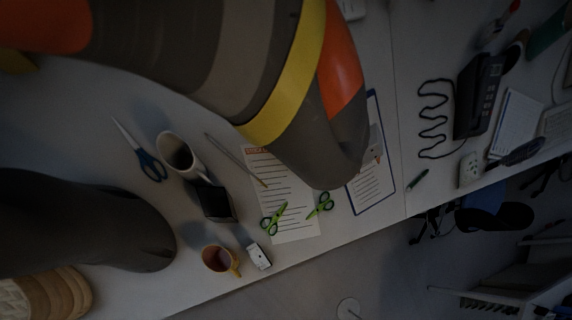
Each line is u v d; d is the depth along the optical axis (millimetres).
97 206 330
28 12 56
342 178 249
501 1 539
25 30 60
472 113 586
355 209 636
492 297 1343
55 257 266
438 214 1392
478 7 526
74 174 402
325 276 1504
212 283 582
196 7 79
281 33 106
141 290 527
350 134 216
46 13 58
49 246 254
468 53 564
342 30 165
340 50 169
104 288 498
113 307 521
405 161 632
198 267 552
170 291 552
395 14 473
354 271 1577
